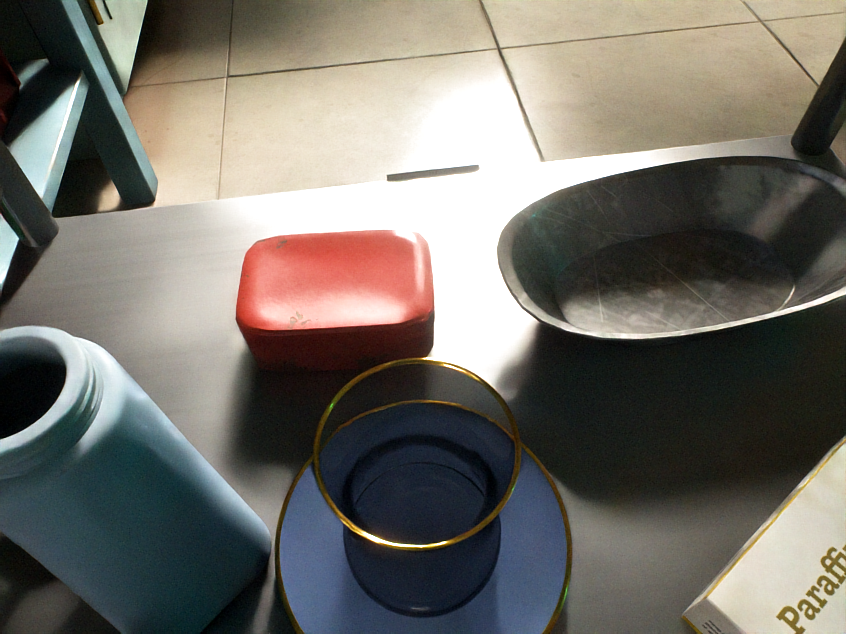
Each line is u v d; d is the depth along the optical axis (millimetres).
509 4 1027
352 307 305
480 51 949
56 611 261
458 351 330
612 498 281
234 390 321
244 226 390
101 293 362
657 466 289
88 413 164
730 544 267
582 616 253
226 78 935
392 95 890
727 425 300
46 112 591
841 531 239
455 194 401
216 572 237
